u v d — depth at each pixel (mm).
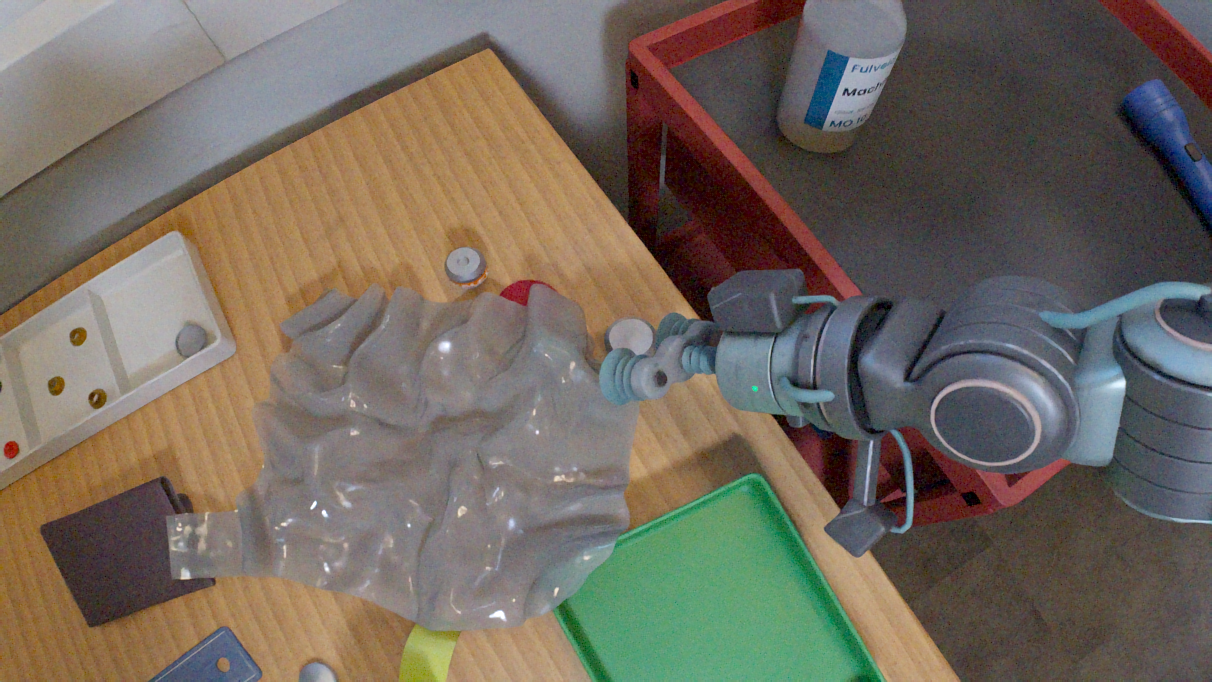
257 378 492
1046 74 582
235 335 505
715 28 576
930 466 550
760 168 556
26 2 386
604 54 785
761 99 579
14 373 485
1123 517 1214
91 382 493
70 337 501
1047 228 528
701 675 409
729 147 516
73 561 426
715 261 968
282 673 421
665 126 994
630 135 672
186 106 549
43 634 429
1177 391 209
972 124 564
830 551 435
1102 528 1211
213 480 468
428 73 675
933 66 587
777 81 585
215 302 502
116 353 494
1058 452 259
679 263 969
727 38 597
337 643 427
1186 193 535
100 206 584
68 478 471
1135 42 595
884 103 574
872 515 333
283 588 441
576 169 538
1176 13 650
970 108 570
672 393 476
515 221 525
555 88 798
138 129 539
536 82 771
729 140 519
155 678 416
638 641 418
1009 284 285
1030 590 1183
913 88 579
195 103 552
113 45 413
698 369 392
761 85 584
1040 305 269
